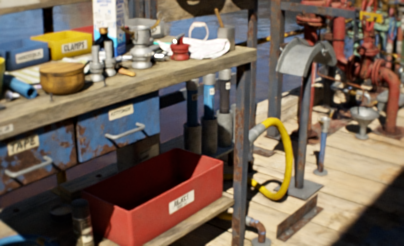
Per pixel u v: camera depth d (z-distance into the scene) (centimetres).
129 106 146.8
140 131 152.7
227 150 269.3
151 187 213.9
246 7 287.1
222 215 234.6
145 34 156.3
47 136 126.4
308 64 234.1
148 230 177.5
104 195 192.5
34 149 124.0
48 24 208.7
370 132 351.7
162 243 178.7
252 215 246.5
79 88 133.6
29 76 141.9
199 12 256.5
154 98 154.2
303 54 240.1
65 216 189.5
